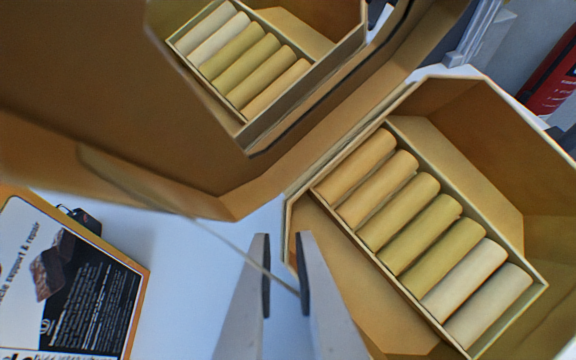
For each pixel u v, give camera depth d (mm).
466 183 178
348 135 139
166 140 63
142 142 58
